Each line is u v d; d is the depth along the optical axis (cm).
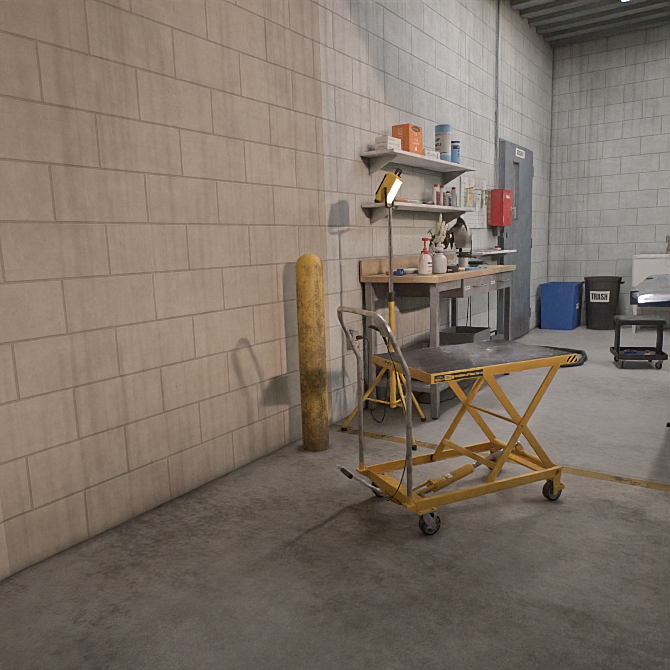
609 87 692.1
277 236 311.8
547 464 248.3
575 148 722.7
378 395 413.7
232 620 176.6
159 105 243.9
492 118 563.7
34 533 211.0
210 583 196.5
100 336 228.0
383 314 412.1
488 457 257.0
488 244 576.9
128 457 242.4
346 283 370.2
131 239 236.8
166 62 245.4
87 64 216.2
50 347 211.5
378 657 158.8
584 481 268.6
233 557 212.5
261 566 206.0
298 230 326.3
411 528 229.8
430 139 455.7
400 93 411.8
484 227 561.5
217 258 276.7
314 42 327.3
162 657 161.6
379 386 388.5
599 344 606.9
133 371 241.7
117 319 233.8
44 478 212.8
